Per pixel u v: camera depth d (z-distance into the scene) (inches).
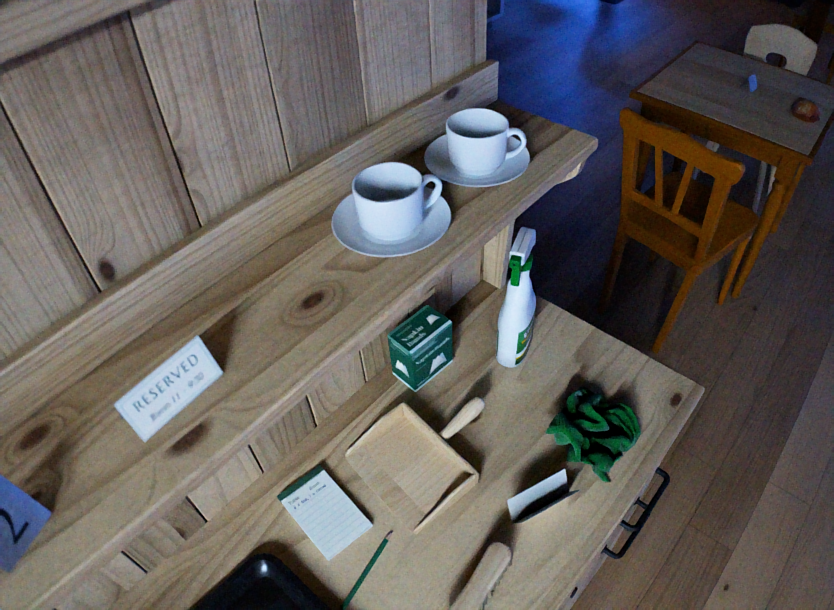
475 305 46.62
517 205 29.87
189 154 23.60
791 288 94.22
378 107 31.07
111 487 19.54
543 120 35.70
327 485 35.93
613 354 42.54
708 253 75.13
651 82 85.36
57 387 22.17
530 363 42.38
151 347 24.17
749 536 65.47
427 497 35.29
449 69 34.09
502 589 31.23
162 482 19.70
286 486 36.32
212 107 23.40
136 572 31.24
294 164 28.42
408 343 38.61
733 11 188.26
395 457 37.35
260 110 25.36
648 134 68.00
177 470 20.04
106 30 18.53
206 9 21.06
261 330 24.62
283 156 27.64
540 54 161.71
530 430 38.49
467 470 35.61
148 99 21.02
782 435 74.86
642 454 36.68
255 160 26.45
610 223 108.00
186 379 21.93
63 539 18.10
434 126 33.92
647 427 38.06
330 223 29.43
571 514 34.17
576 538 33.08
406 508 34.90
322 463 37.43
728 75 87.22
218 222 25.49
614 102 140.70
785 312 90.51
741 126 75.96
